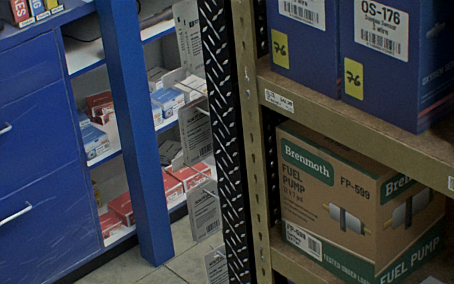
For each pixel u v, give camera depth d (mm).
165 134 3599
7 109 2668
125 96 2840
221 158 1451
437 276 1369
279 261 1462
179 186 3331
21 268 2928
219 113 1398
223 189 1488
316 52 1203
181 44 1524
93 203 3038
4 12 2634
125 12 2710
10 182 2773
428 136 1126
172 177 3401
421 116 1118
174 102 3165
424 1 1032
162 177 3076
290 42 1236
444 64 1110
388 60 1109
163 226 3169
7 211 2806
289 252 1448
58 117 2807
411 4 1040
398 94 1122
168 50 3393
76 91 3222
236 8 1255
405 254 1346
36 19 2635
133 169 3019
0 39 2565
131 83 2830
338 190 1294
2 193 2767
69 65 2827
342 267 1368
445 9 1067
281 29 1238
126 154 3010
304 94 1236
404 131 1140
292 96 1248
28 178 2815
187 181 3353
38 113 2750
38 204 2880
